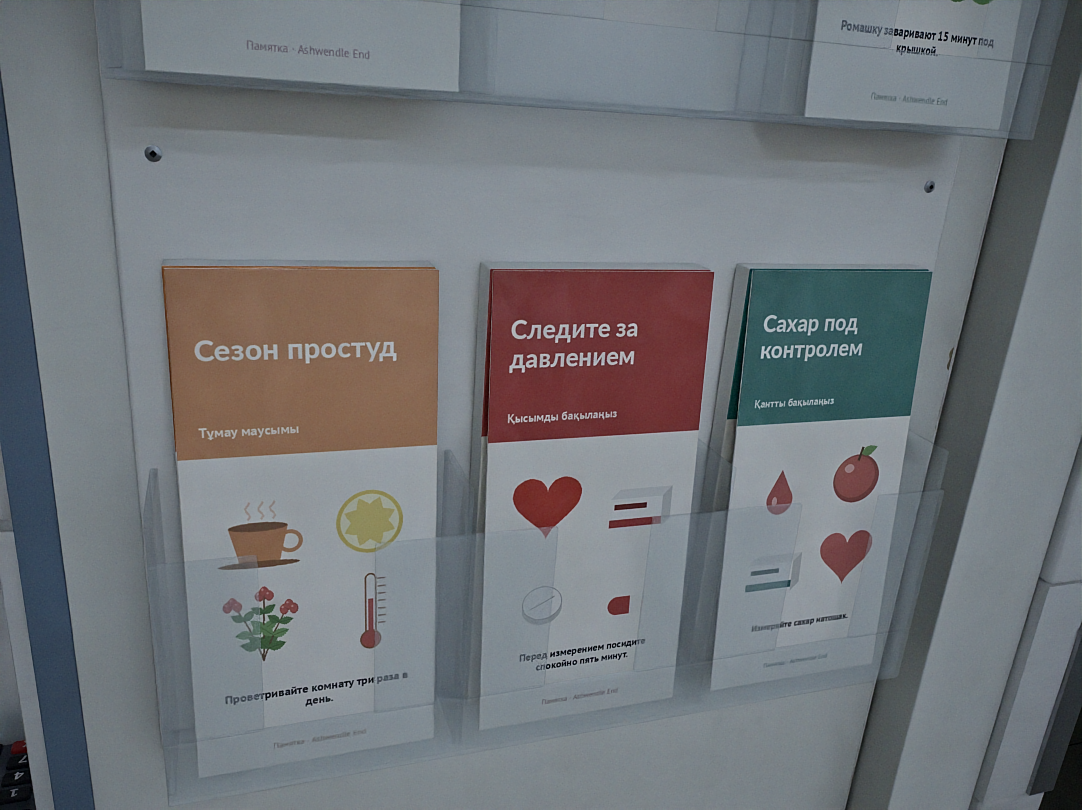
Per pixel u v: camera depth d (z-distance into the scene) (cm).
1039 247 42.8
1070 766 195.1
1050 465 48.5
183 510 34.0
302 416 34.6
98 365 33.7
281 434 34.5
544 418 37.8
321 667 37.6
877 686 54.9
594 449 39.0
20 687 39.3
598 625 41.6
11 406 33.3
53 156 30.9
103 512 35.7
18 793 47.0
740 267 40.3
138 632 38.0
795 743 54.2
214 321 32.6
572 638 41.4
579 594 40.8
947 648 51.0
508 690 41.0
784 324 40.8
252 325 33.1
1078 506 49.4
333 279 33.6
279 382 34.0
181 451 33.4
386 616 38.0
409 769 45.3
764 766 54.0
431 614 38.7
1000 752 55.1
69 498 35.1
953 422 48.1
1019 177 43.4
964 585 49.6
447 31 30.2
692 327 38.9
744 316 40.3
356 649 38.0
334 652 37.7
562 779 49.0
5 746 50.6
